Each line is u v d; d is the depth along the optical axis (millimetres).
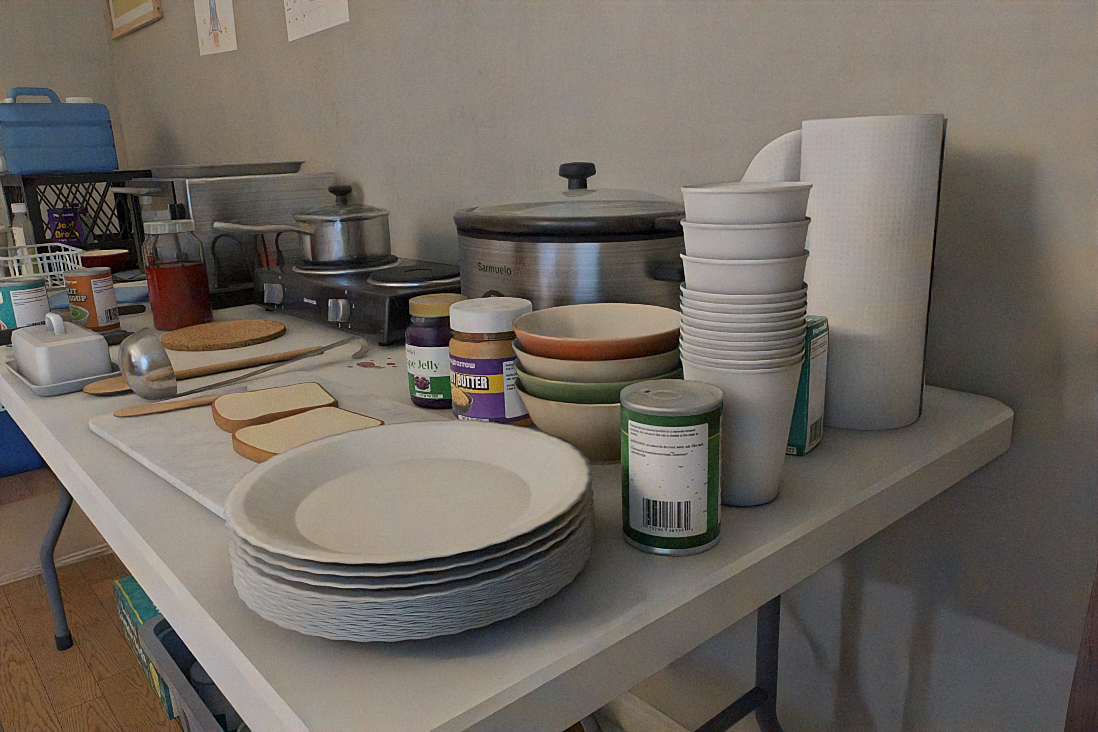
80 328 1055
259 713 428
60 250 2269
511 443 593
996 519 873
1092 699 693
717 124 1046
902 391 748
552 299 870
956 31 810
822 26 914
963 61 810
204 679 1442
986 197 818
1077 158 753
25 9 2834
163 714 1539
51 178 2226
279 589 434
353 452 592
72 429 845
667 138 1112
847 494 620
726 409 578
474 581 433
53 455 819
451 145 1496
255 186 1614
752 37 983
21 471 2791
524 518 485
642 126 1141
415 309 848
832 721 1090
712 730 899
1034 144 777
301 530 490
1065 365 793
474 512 506
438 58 1475
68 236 2348
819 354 690
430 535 477
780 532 564
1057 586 839
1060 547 829
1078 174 754
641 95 1132
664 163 1124
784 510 597
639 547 545
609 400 645
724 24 1009
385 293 1149
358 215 1376
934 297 877
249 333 1236
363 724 389
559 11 1221
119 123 3081
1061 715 861
